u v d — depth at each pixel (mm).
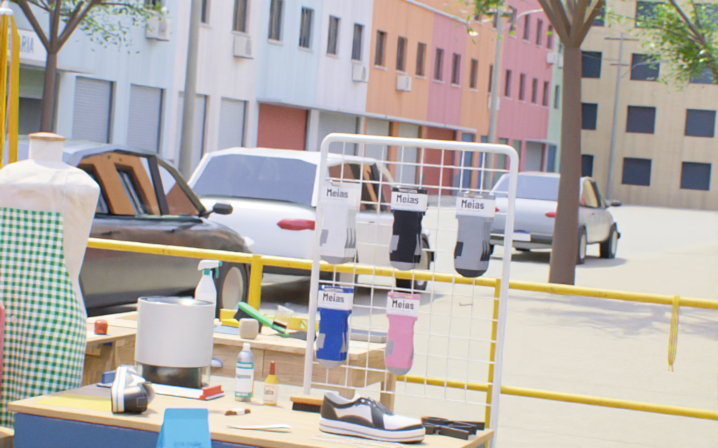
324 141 4723
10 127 6629
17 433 4368
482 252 4484
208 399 4659
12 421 4781
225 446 4161
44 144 4837
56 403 4416
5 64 6598
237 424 4299
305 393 4756
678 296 6351
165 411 2729
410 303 4621
